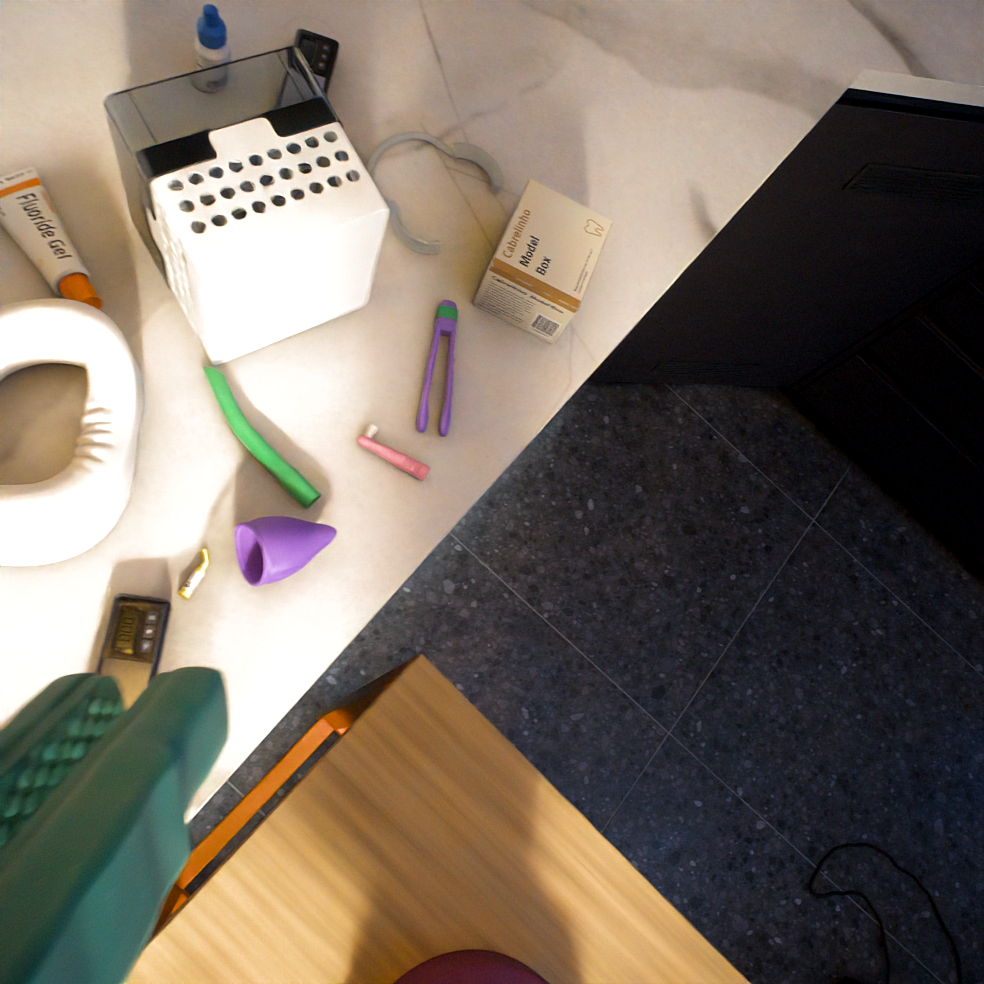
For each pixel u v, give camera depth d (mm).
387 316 661
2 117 622
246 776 1427
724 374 1700
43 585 546
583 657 1638
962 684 1847
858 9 899
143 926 107
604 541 1714
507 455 656
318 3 721
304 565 572
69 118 635
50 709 140
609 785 1584
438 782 620
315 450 617
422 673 638
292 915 573
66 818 105
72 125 635
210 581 574
